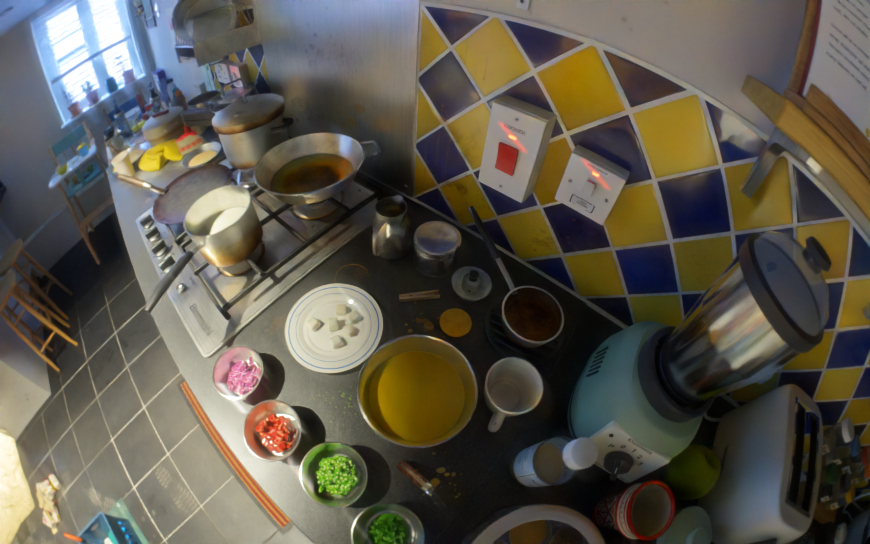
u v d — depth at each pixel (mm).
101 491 769
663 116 306
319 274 596
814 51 82
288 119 708
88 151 1314
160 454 998
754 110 215
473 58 431
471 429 432
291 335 499
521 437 424
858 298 162
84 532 499
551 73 373
